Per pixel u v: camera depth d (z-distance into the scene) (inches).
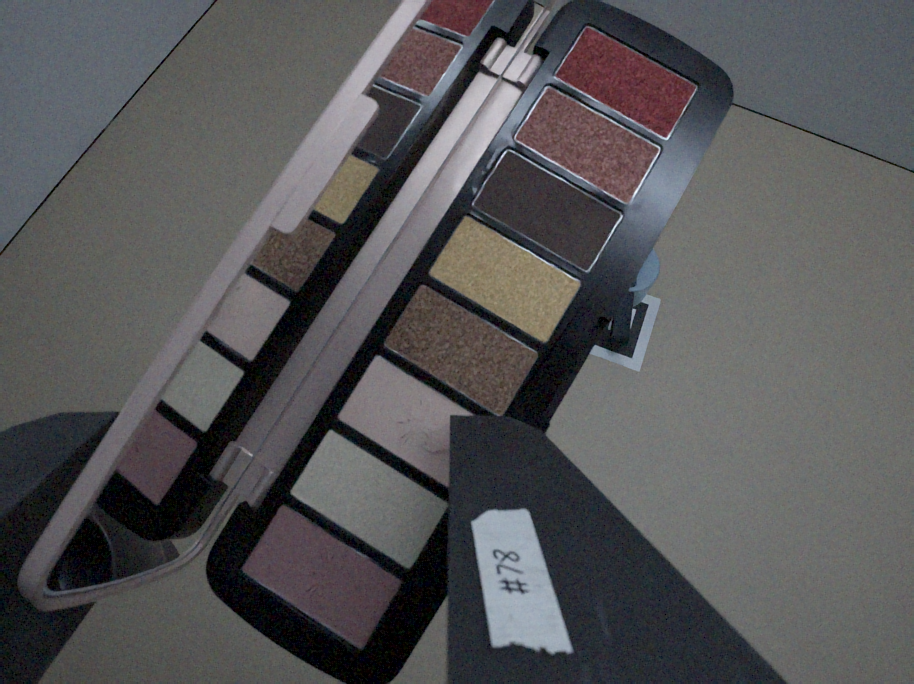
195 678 14.71
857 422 17.26
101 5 18.66
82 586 3.10
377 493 4.10
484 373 4.21
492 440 3.53
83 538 2.89
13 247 19.08
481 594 2.38
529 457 3.36
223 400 3.43
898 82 18.04
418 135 3.90
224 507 4.20
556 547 2.66
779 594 15.56
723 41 19.53
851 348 18.10
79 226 19.38
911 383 17.71
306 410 4.32
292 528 4.06
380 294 4.44
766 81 20.11
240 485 4.22
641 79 4.53
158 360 2.82
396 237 4.48
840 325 18.37
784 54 18.97
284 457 4.27
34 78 17.62
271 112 21.12
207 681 14.70
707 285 18.82
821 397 17.53
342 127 2.96
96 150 20.49
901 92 18.28
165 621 15.18
